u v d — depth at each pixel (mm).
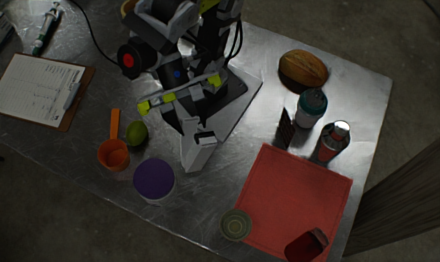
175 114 689
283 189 954
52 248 1742
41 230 1778
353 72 1103
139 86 1081
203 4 648
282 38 1153
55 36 1163
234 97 1038
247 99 1045
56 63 1113
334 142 855
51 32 1171
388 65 2193
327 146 867
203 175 970
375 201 1070
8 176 1895
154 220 921
